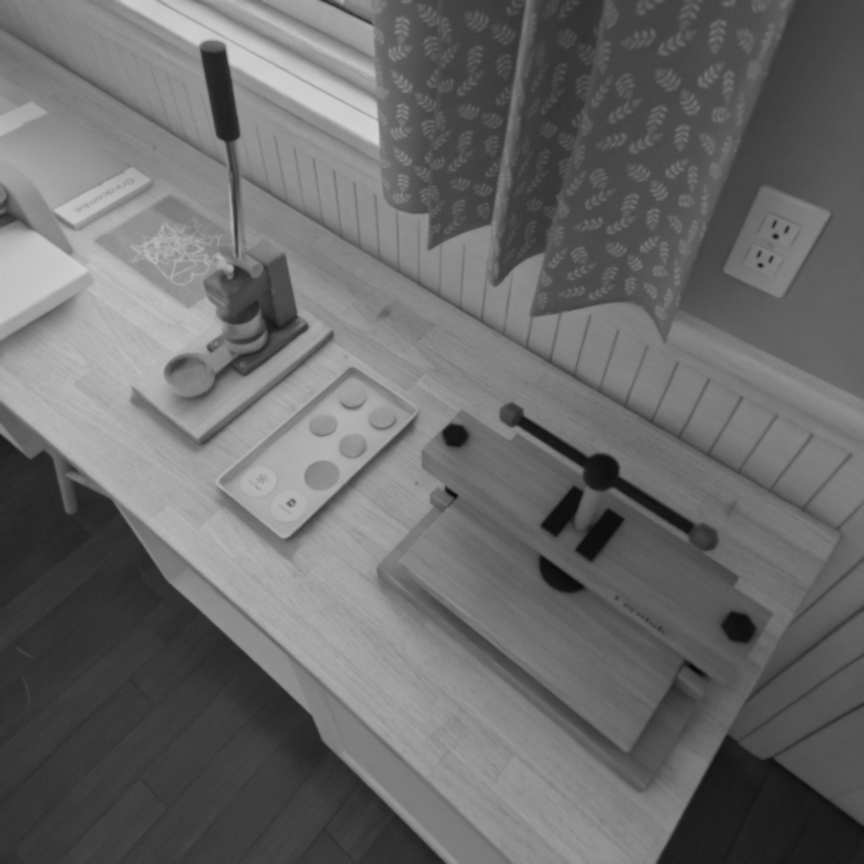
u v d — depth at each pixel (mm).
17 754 1533
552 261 787
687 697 822
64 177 1339
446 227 908
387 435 1046
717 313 897
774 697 1349
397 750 819
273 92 1108
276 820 1463
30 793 1494
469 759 814
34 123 1423
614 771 802
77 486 1875
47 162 1361
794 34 663
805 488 990
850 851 1451
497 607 821
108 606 1700
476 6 707
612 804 793
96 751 1533
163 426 1057
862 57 643
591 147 688
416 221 1154
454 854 1268
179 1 1231
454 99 766
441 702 846
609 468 667
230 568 936
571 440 1048
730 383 935
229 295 987
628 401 1102
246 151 1350
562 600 826
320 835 1449
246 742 1540
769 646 887
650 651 796
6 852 1441
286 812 1471
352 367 1099
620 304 949
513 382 1107
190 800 1483
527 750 819
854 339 808
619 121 681
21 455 1925
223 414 1044
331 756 1525
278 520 969
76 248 1259
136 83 1447
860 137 681
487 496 781
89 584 1730
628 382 1075
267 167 1334
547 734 829
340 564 939
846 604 1087
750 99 618
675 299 792
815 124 697
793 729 1375
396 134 874
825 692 1235
